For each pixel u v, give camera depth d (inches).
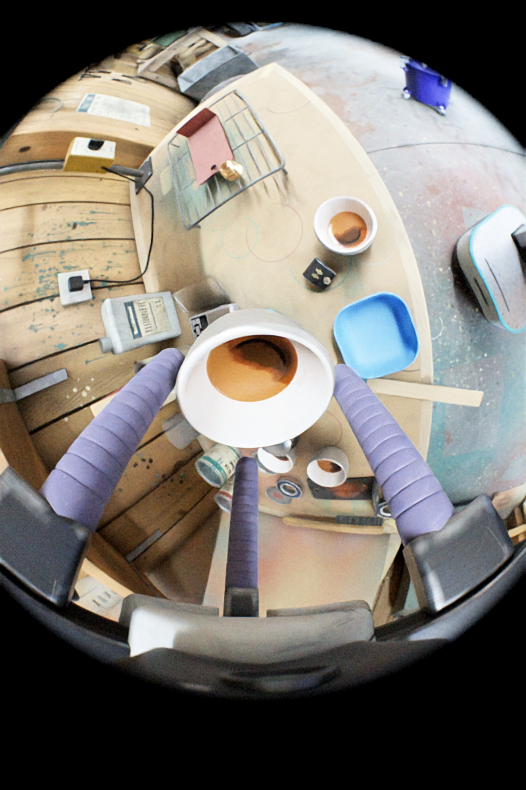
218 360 4.21
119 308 13.30
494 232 12.08
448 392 8.24
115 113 10.10
